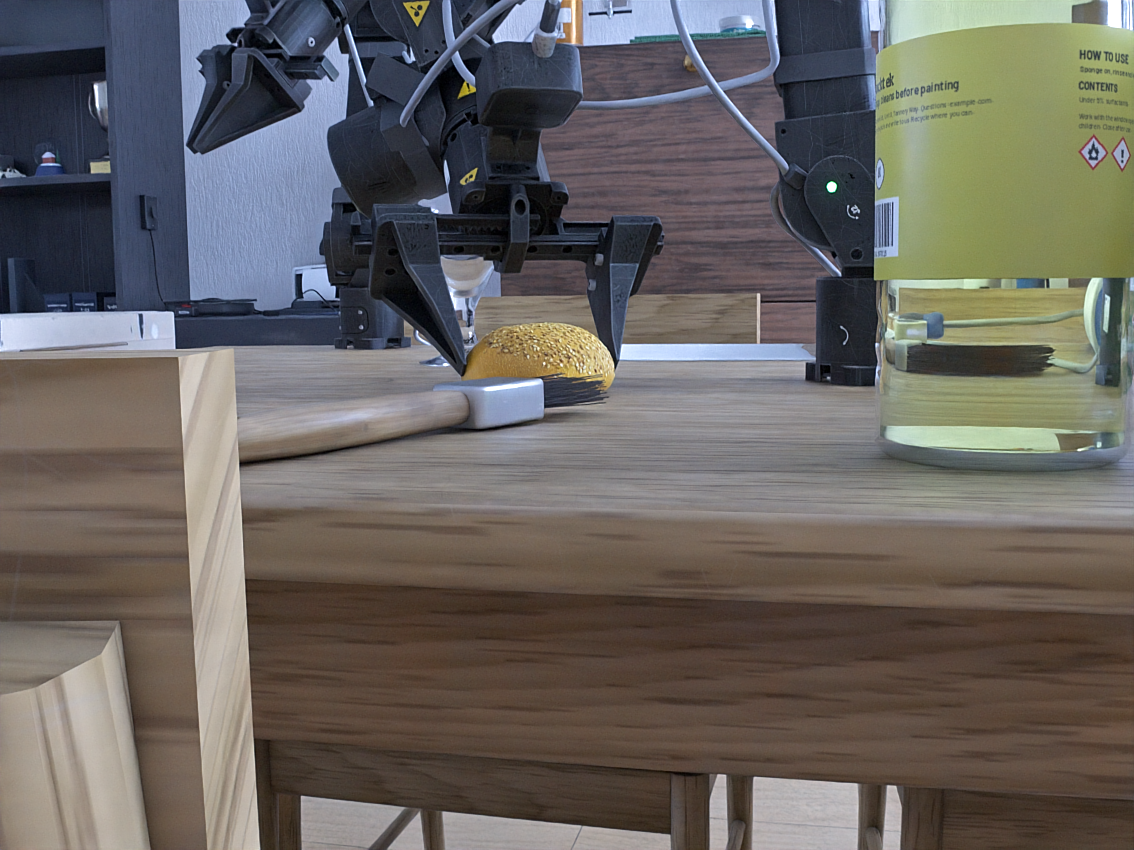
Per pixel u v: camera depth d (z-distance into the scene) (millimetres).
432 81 619
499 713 376
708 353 945
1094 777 339
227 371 124
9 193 2725
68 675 103
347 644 385
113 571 113
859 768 353
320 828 1750
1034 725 341
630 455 374
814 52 613
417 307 614
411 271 582
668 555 287
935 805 887
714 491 305
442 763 977
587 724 370
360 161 665
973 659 342
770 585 282
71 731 104
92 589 114
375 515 302
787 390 603
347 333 1107
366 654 384
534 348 555
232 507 126
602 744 370
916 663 346
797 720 356
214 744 119
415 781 985
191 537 113
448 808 980
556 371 552
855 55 607
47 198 2808
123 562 113
